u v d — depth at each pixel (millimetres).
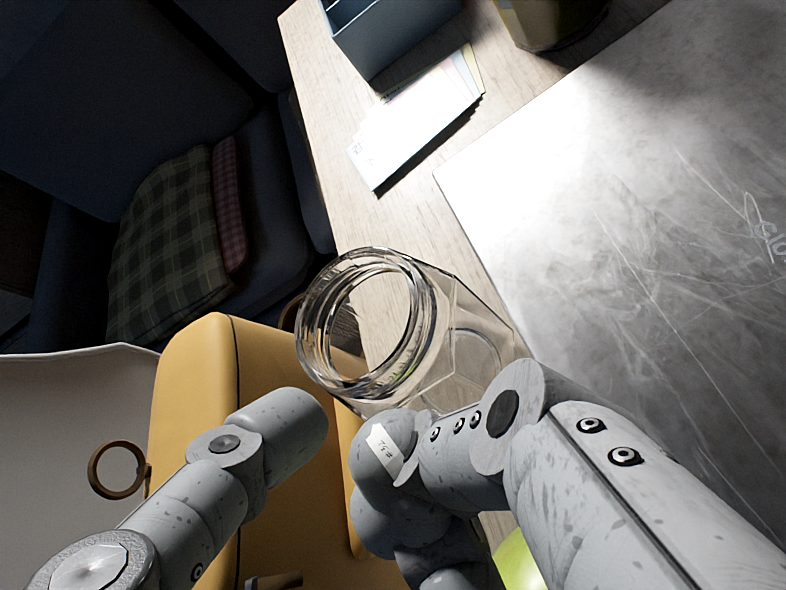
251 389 379
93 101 1052
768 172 202
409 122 353
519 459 67
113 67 1008
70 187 1206
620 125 246
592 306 219
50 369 519
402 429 117
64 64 985
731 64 228
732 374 182
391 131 359
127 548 92
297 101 1065
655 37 255
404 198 334
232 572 303
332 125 411
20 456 477
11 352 1400
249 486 123
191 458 121
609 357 207
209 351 378
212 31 1017
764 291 187
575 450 60
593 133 252
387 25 372
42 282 1188
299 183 1038
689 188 216
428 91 355
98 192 1235
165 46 1016
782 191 196
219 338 383
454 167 294
